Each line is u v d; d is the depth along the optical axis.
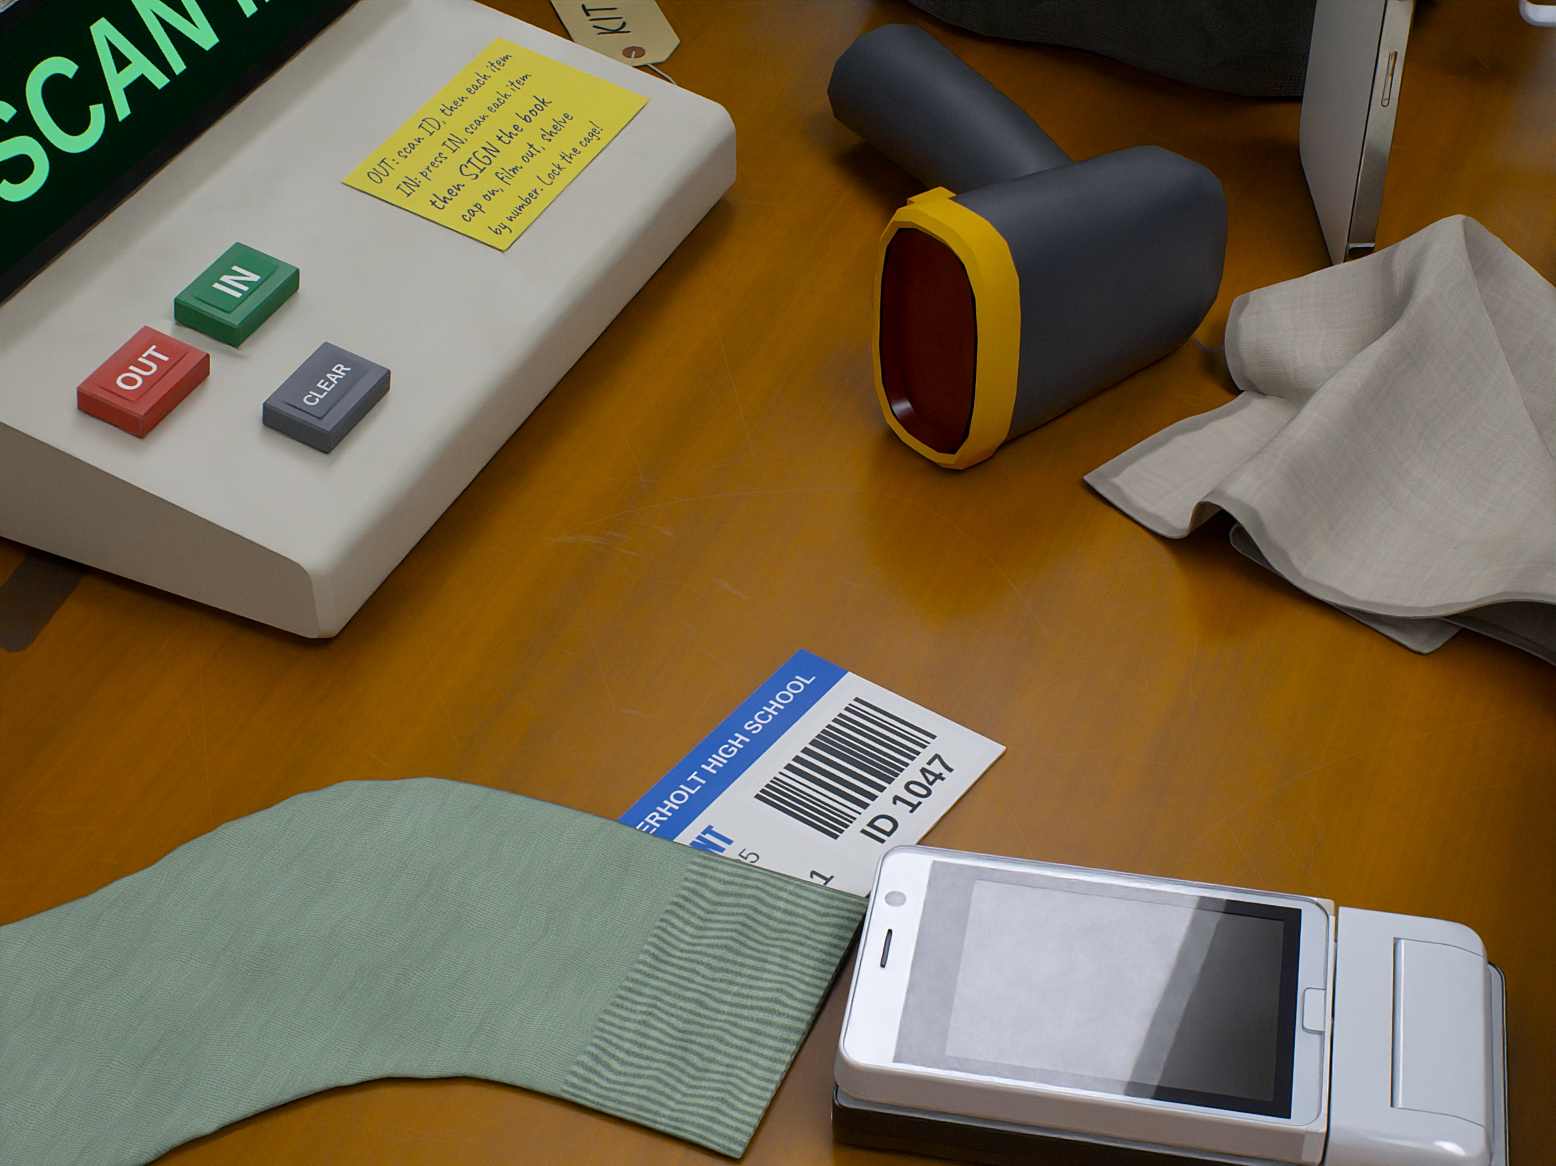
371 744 0.587
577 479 0.656
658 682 0.602
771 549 0.636
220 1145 0.506
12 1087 0.514
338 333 0.646
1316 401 0.627
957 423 0.653
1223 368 0.689
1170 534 0.635
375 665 0.606
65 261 0.641
